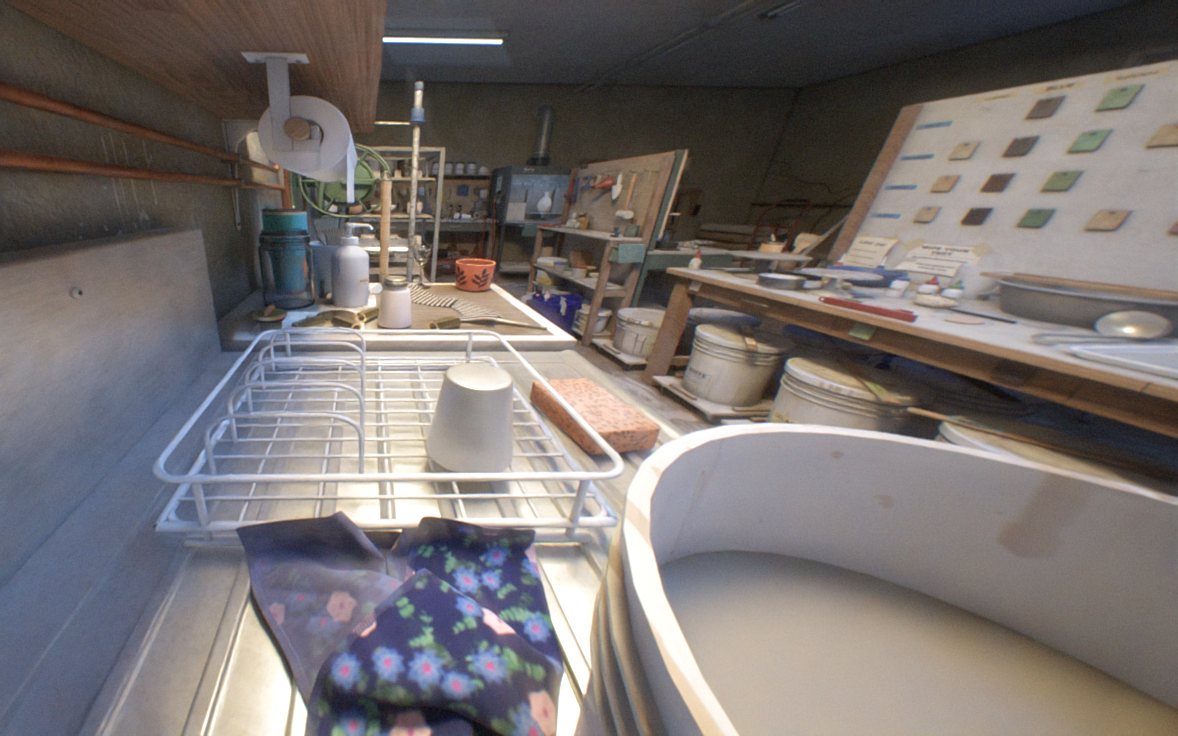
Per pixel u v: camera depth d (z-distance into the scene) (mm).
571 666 199
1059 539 123
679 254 2295
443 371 493
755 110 4348
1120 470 841
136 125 395
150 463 345
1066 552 122
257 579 242
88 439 309
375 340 605
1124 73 1122
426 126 4348
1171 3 2296
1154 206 1078
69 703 187
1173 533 109
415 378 513
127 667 196
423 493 321
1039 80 2746
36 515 260
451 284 996
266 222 813
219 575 251
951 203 1453
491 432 296
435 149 2072
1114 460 857
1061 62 2659
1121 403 755
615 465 259
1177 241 1047
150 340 396
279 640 209
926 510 138
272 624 216
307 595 223
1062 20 2645
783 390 1378
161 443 372
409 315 647
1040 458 878
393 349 612
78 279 297
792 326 1787
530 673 182
